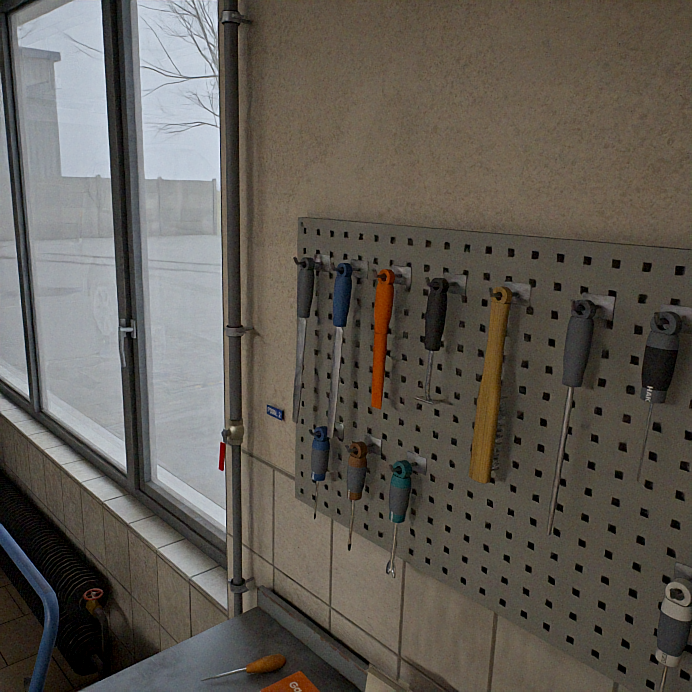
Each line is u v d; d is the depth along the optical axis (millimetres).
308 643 1417
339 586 1364
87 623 2422
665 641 780
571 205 875
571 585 929
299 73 1238
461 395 1028
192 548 2032
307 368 1306
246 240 1441
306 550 1433
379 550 1255
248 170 1400
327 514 1324
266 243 1389
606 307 833
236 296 1410
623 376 831
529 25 884
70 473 2526
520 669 1044
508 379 959
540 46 877
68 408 3244
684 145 763
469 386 1014
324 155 1218
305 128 1247
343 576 1349
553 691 1003
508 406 966
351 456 1168
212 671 1345
